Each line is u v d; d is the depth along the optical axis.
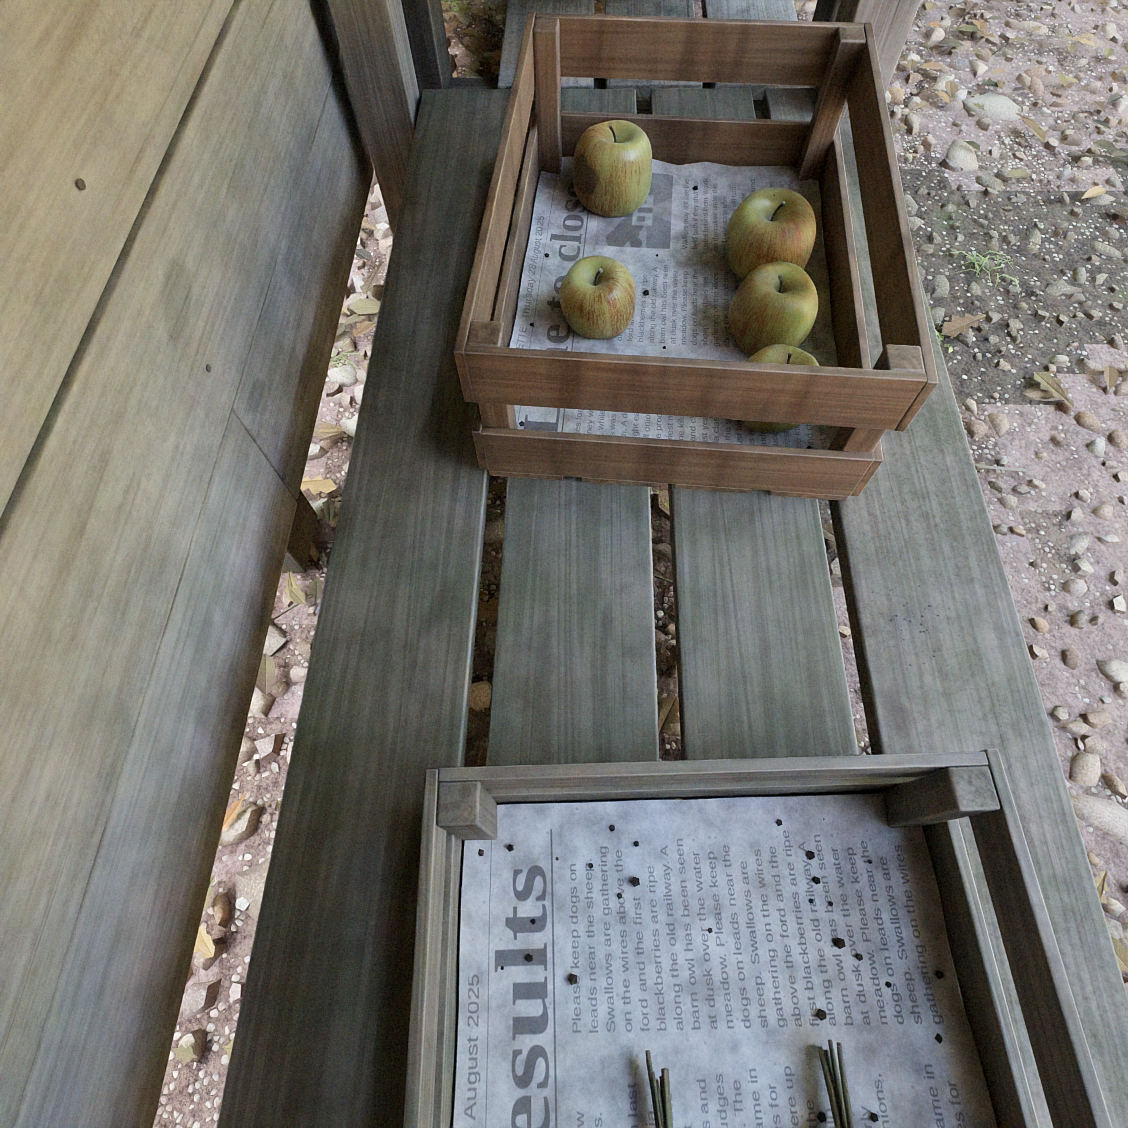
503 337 0.446
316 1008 0.397
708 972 0.394
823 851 0.421
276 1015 0.395
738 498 0.544
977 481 0.548
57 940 0.372
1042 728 0.460
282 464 0.643
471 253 0.675
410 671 0.486
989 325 0.893
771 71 0.627
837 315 0.601
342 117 0.785
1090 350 0.875
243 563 0.571
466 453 0.568
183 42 0.477
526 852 0.424
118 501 0.415
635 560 0.522
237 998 0.577
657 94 0.787
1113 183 1.009
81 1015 0.392
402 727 0.468
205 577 0.514
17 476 0.343
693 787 0.408
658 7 0.925
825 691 0.474
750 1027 0.382
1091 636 0.704
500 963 0.397
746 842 0.424
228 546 0.546
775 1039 0.380
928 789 0.373
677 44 0.615
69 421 0.375
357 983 0.402
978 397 0.842
